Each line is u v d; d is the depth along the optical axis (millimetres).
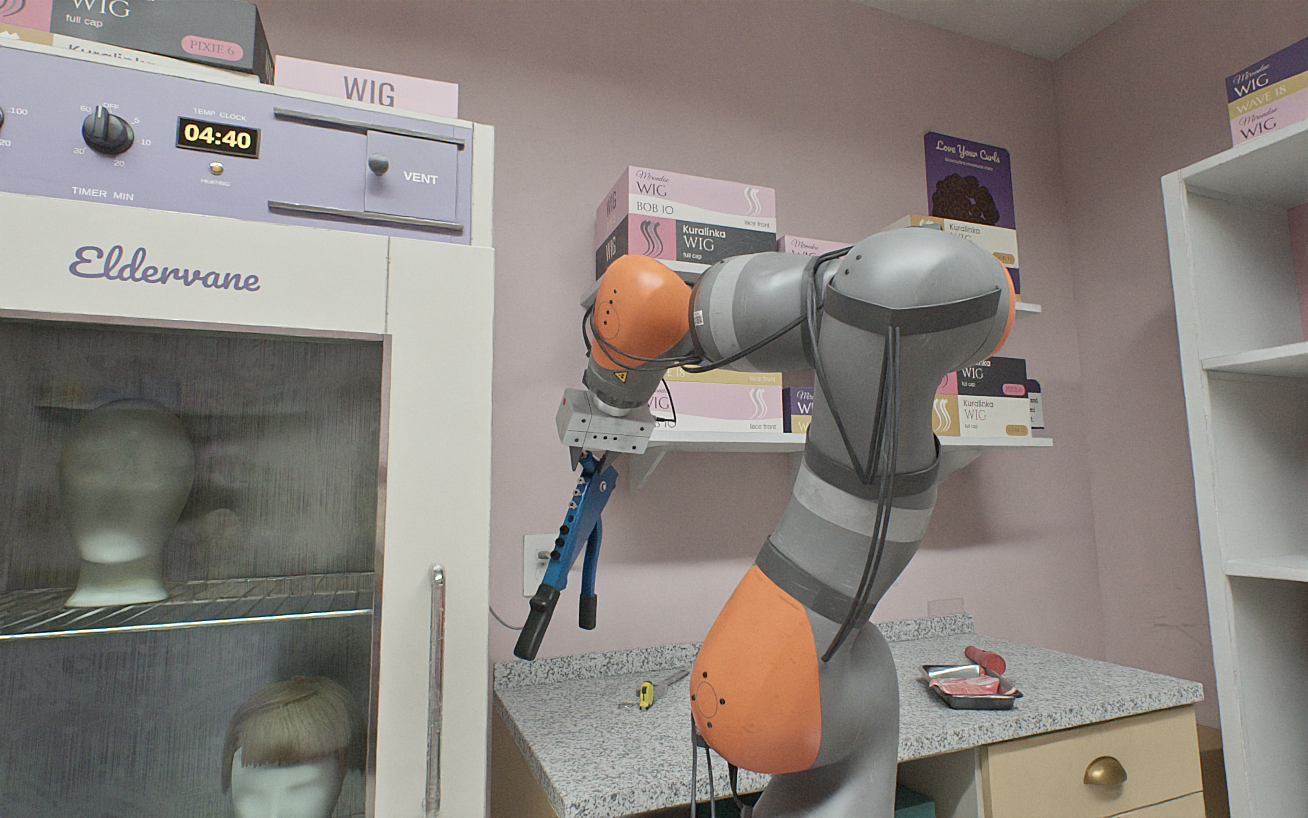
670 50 1814
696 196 1475
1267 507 1541
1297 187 1591
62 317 743
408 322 878
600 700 1355
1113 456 2141
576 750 1092
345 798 1300
